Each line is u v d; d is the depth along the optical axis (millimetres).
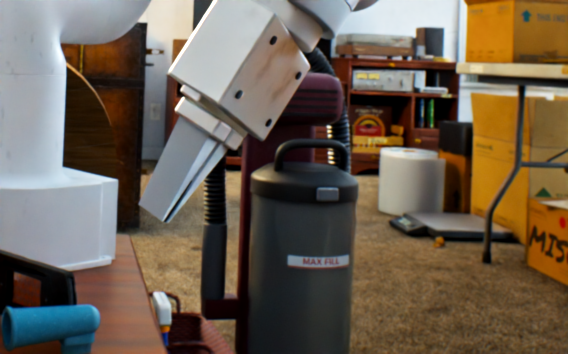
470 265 2949
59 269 557
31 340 499
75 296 547
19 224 696
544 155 3326
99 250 743
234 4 486
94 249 738
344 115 1238
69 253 720
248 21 480
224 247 1192
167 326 1603
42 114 726
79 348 520
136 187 3249
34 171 722
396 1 5783
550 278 2808
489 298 2530
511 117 3445
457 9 5827
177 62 488
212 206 1191
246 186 1185
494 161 3581
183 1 5631
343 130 1236
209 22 488
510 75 2747
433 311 2376
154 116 5509
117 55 3257
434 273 2812
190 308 2304
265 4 511
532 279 2788
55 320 507
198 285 2549
